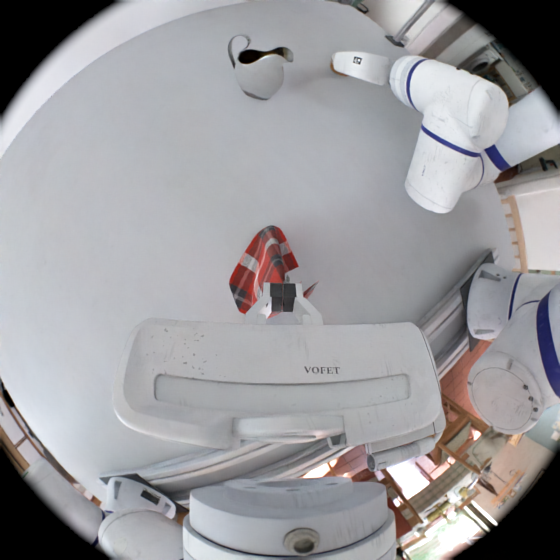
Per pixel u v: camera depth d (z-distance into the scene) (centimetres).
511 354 15.5
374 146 36.1
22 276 25.2
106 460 31.0
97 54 20.1
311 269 35.7
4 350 23.2
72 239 28.1
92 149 27.1
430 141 20.3
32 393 26.0
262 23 29.2
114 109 26.8
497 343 19.8
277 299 15.8
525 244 57.2
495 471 119.4
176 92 29.0
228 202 32.8
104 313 30.4
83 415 29.8
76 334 29.4
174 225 31.7
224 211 32.9
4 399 24.5
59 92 20.6
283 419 7.6
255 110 32.1
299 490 5.6
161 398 8.9
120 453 31.8
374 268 37.6
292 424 7.4
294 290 16.1
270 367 10.6
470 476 72.4
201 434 7.0
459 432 94.7
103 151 27.7
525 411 11.1
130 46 23.6
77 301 29.2
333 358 11.1
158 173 30.4
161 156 30.2
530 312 15.2
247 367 10.5
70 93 22.1
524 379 12.2
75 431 29.2
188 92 29.5
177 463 32.6
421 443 8.1
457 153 18.2
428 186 25.1
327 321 36.8
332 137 34.7
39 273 26.6
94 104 25.2
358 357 11.2
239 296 33.9
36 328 26.8
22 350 25.5
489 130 12.8
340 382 10.3
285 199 34.2
